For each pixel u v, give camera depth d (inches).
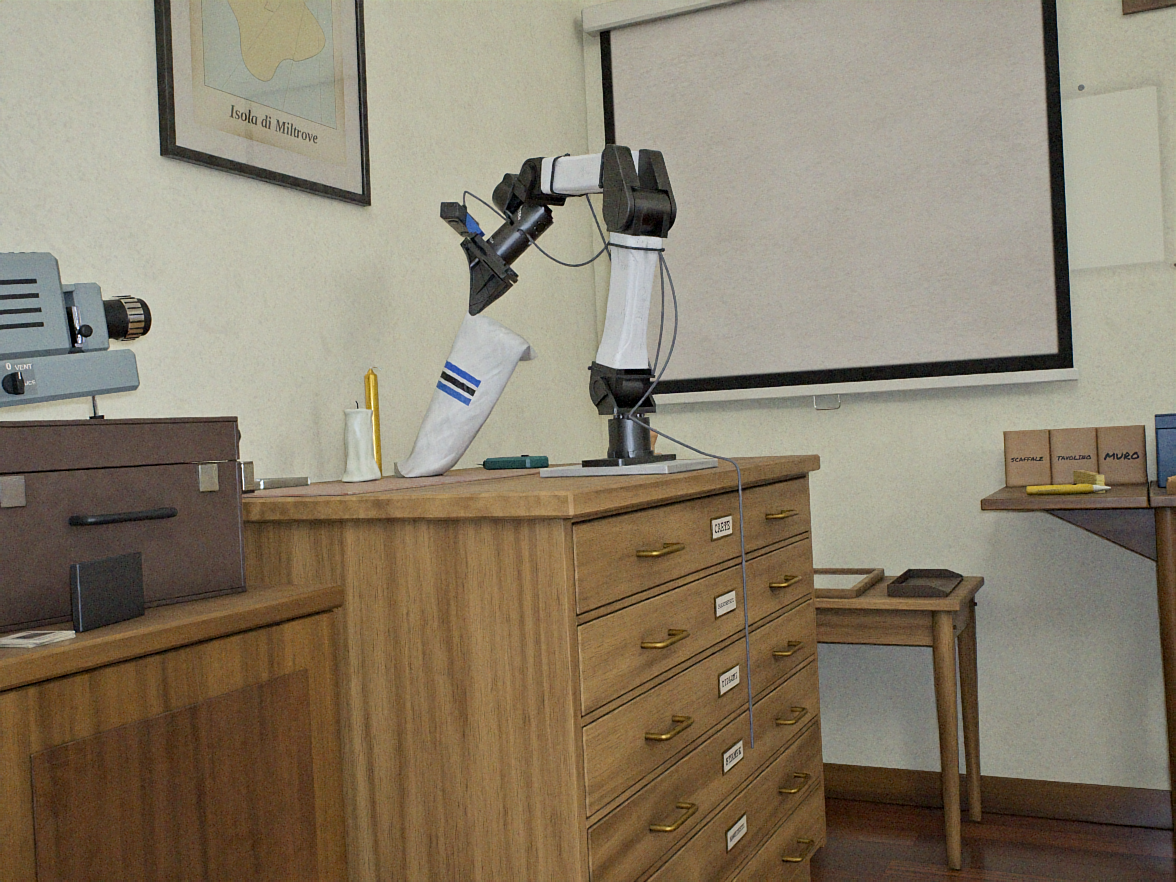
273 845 48.57
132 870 41.95
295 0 79.39
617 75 118.14
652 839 57.79
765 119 111.53
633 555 57.18
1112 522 91.24
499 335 74.22
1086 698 102.09
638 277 66.29
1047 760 103.62
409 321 90.99
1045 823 102.21
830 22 108.58
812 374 110.17
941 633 92.39
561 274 114.91
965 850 96.81
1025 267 101.70
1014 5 101.54
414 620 54.24
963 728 103.49
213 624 45.74
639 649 57.35
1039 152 100.96
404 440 89.70
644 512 58.62
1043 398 103.00
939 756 107.70
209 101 71.83
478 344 74.55
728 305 113.62
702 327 114.85
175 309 69.19
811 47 109.42
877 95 106.87
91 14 64.54
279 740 49.16
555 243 114.03
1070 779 102.83
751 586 73.37
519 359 74.31
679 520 62.85
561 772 51.06
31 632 41.70
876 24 106.74
